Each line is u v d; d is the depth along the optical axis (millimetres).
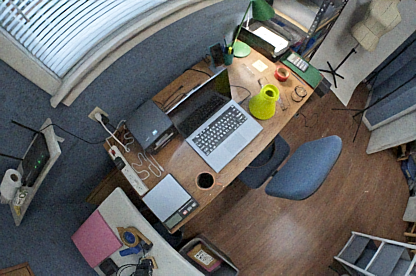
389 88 1190
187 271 688
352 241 1192
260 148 831
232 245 1369
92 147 842
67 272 491
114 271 638
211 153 814
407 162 1291
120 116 871
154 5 474
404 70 926
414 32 556
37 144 393
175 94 919
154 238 738
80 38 378
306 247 1313
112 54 520
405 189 1331
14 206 343
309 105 1699
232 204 1471
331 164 546
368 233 1257
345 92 1744
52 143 426
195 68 962
